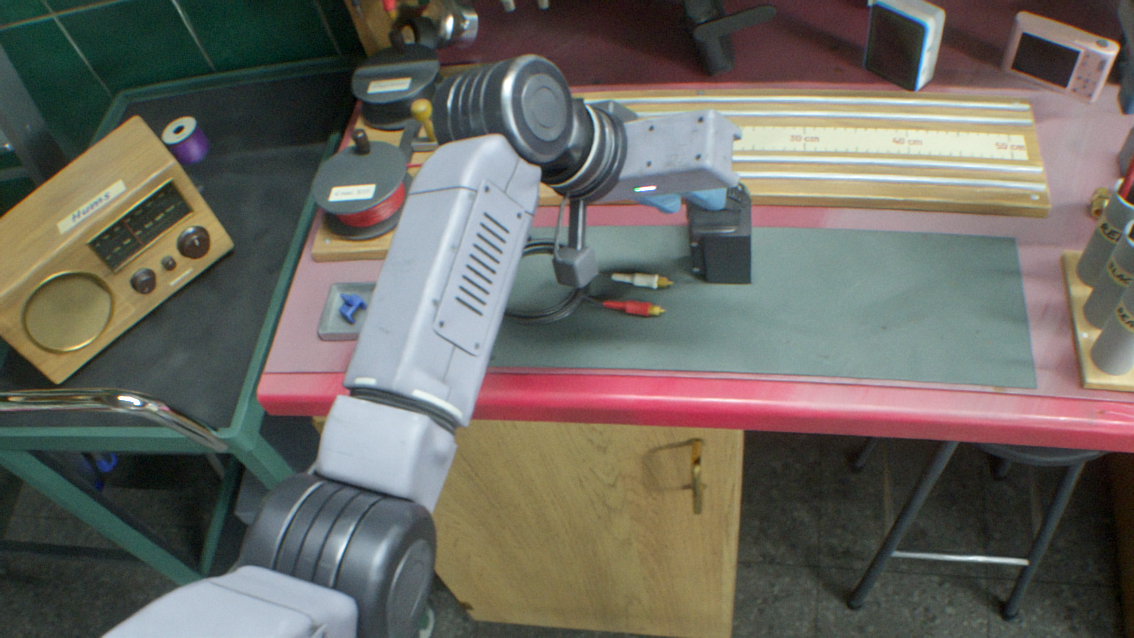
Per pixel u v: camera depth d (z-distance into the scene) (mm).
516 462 948
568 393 758
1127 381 650
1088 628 1392
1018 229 737
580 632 1570
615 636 1555
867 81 837
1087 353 666
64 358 950
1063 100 784
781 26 891
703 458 877
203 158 1087
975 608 1446
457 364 518
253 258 993
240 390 919
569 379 763
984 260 728
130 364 970
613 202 826
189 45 1113
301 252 972
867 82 836
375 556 451
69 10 1065
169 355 961
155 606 374
